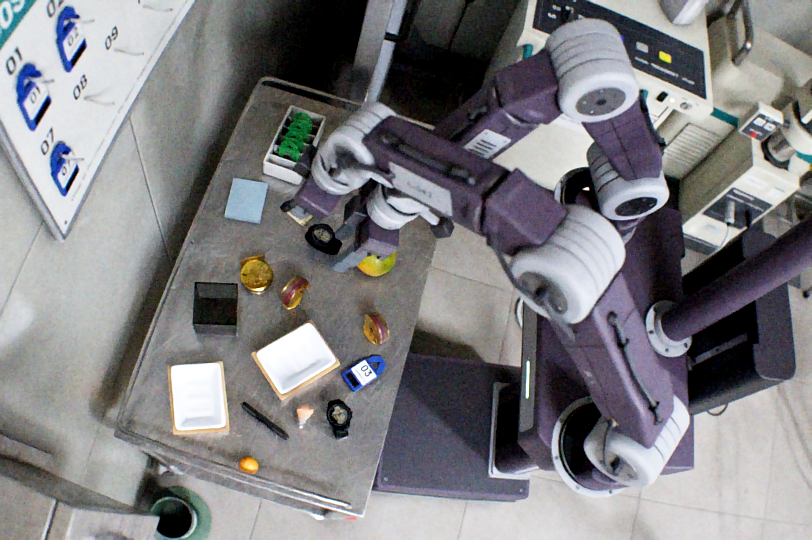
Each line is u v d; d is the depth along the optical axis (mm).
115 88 800
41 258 763
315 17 2267
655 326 949
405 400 1812
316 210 823
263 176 1326
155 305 1410
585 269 591
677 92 1570
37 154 645
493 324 2218
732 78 1815
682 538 2022
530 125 725
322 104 1421
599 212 999
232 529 1798
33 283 757
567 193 1024
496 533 1935
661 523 2033
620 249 618
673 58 1622
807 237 641
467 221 646
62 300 870
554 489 2025
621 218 946
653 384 682
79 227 862
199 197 1522
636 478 737
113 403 1267
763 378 789
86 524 537
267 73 1813
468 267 2286
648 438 698
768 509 2117
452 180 637
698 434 2192
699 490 2105
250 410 1095
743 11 1745
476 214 630
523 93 687
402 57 2407
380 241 919
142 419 1091
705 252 2303
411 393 1823
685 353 952
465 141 759
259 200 1285
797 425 2284
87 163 792
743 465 2173
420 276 1303
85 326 994
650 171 847
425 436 1781
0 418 734
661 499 2069
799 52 1883
